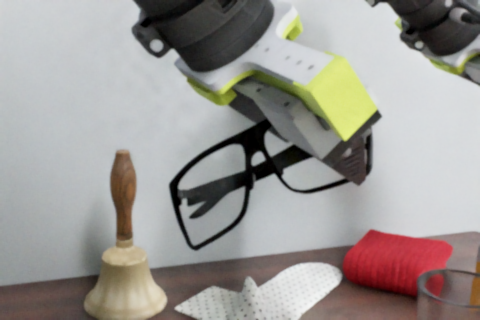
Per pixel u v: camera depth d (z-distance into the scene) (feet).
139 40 1.129
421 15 1.832
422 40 1.892
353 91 0.971
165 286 2.380
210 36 1.095
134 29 1.135
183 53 1.144
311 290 2.349
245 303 2.151
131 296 2.159
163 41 1.108
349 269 2.388
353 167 1.216
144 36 1.094
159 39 1.104
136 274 2.168
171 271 2.499
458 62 1.893
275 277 2.448
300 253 2.678
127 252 2.177
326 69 0.951
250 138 1.420
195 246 1.439
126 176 2.104
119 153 2.101
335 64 0.947
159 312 2.200
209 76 1.140
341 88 0.960
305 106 1.013
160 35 1.102
